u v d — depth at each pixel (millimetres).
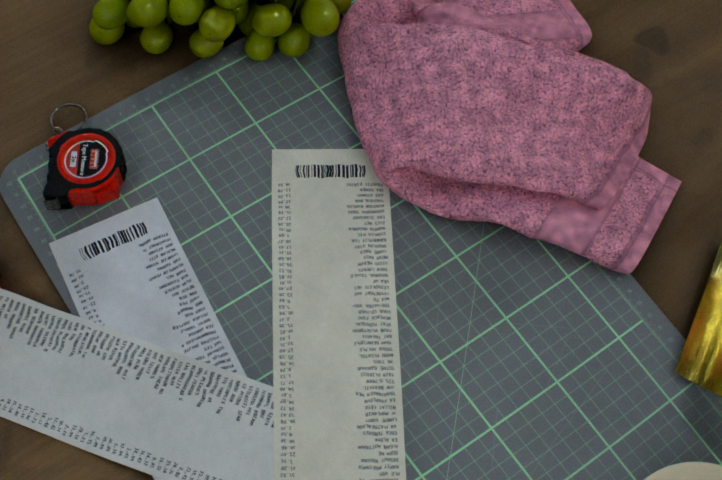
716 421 595
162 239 627
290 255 627
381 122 646
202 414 579
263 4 675
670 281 637
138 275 615
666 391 602
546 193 634
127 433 572
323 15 650
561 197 634
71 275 613
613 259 623
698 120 693
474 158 622
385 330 609
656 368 608
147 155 653
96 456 568
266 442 574
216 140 660
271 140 662
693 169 675
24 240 624
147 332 600
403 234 638
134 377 586
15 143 654
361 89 657
